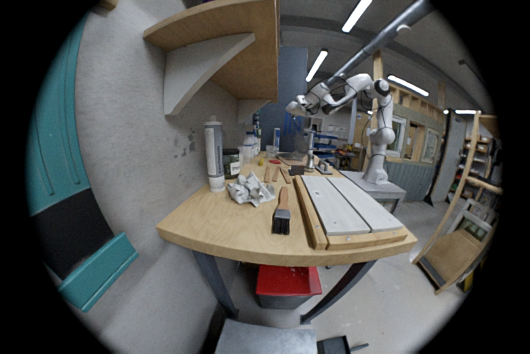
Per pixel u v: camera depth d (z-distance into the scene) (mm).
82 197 62
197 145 368
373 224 199
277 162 749
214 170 353
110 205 119
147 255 176
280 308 565
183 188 314
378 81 500
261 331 251
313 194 331
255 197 328
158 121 209
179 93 200
